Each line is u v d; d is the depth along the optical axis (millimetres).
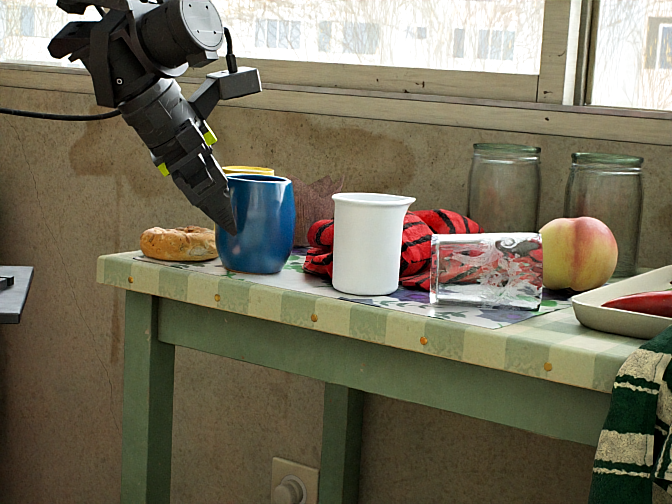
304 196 1415
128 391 1354
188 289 1244
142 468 1353
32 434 2130
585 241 1199
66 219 2026
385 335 1107
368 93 1660
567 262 1204
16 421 2152
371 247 1153
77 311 2032
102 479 2036
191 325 1302
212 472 1887
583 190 1482
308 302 1155
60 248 2041
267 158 1764
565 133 1497
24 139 2068
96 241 1989
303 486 1772
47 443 2109
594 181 1472
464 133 1570
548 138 1502
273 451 1811
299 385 1770
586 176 1478
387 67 1648
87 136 1977
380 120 1649
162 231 1337
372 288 1161
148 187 1908
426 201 1614
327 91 1700
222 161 1814
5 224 2118
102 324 2000
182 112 1188
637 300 1060
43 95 2029
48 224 2053
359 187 1674
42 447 2118
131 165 1926
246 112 1778
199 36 1113
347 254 1160
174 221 1883
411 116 1624
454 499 1633
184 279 1246
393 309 1117
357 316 1123
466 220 1339
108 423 2014
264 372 1806
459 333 1061
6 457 2178
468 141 1568
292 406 1781
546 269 1220
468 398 1110
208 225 1843
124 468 1370
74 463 2073
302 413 1772
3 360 2157
